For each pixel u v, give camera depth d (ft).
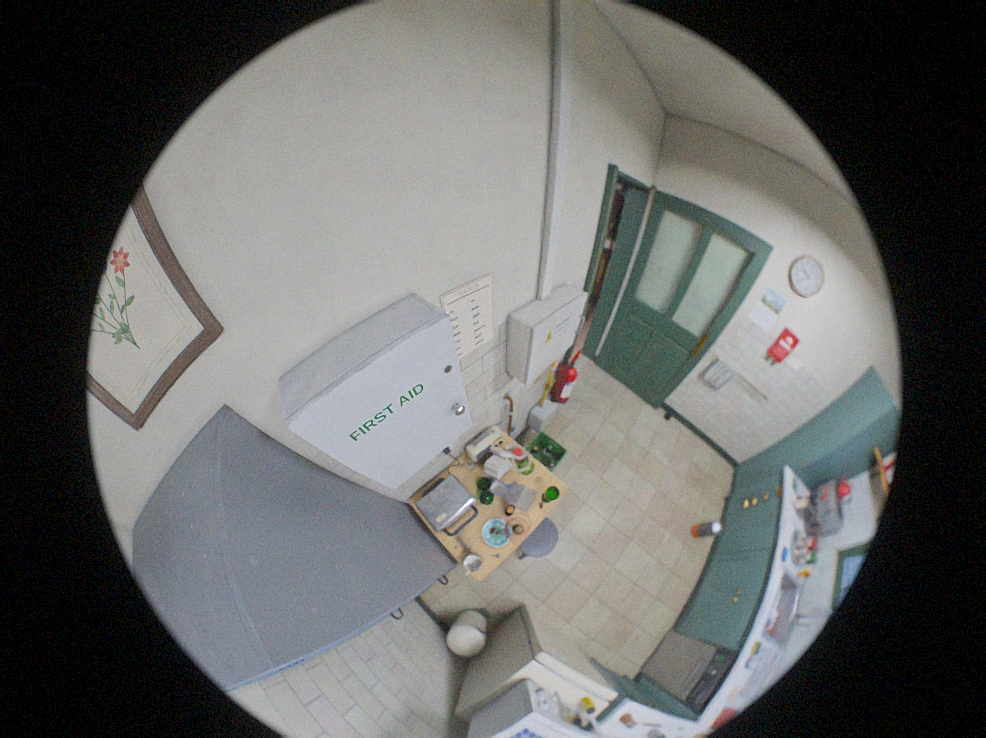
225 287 0.519
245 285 0.610
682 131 1.709
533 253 2.195
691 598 2.971
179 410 0.457
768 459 3.581
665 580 3.667
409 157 0.808
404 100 0.501
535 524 3.263
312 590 0.558
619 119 1.353
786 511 1.836
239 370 0.772
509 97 0.749
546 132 1.147
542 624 2.959
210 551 0.265
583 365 8.772
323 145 0.465
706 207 2.663
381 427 1.394
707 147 1.594
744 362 3.876
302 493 1.101
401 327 1.232
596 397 7.765
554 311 2.598
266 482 0.805
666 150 2.357
